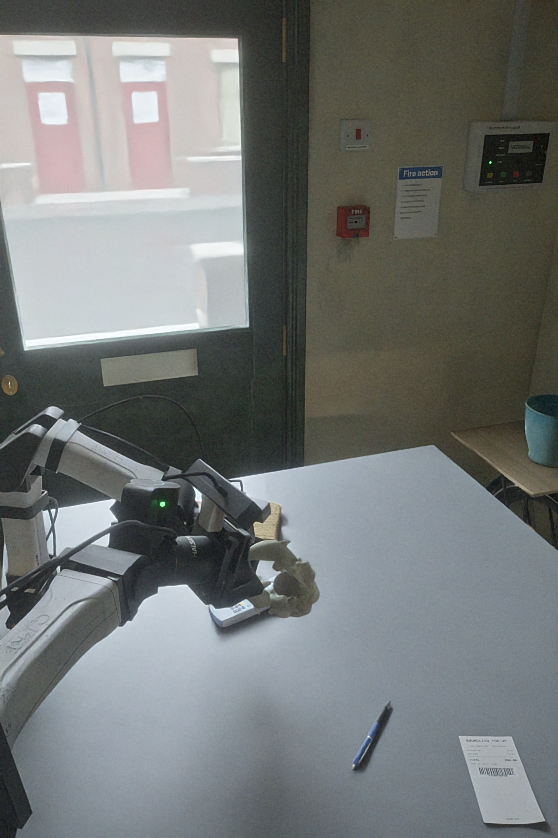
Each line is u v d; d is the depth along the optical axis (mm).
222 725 1040
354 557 1417
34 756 993
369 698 1084
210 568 795
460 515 1555
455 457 2576
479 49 1960
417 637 1205
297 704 1075
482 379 2461
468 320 2336
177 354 2058
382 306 2211
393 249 2139
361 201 2041
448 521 1534
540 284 2366
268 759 986
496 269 2285
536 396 1982
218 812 913
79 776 963
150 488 730
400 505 1596
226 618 1222
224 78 1804
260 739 1016
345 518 1548
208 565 792
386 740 1013
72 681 1121
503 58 1992
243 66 1792
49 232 1829
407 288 2212
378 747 1002
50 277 1878
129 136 1792
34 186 1772
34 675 557
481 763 973
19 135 1714
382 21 1847
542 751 994
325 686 1107
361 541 1468
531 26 1978
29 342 1934
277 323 2123
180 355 2062
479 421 2539
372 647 1184
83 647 622
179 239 1942
